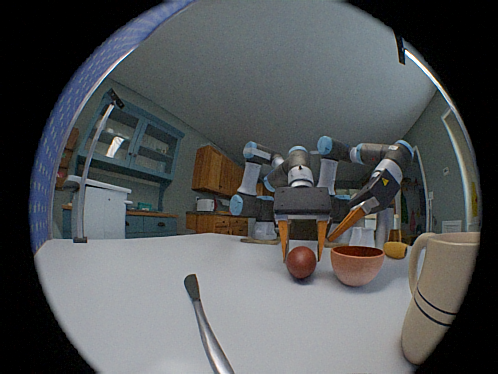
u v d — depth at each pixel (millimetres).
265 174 4772
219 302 145
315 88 1142
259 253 419
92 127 433
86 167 192
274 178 398
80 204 184
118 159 800
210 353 60
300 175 291
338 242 490
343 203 500
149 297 117
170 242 470
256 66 928
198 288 166
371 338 54
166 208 1711
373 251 186
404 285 108
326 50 558
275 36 519
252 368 52
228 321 110
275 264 311
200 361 53
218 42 574
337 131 1930
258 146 521
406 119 904
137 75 634
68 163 343
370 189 159
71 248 111
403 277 131
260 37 543
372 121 1371
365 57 421
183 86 1098
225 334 90
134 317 73
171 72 821
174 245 431
